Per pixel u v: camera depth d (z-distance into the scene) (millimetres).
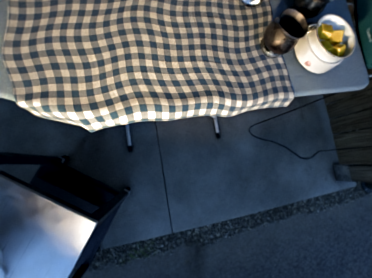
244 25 451
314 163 1445
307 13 442
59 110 352
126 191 1084
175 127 1287
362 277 1406
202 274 1203
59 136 1151
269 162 1378
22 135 1114
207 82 414
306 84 463
